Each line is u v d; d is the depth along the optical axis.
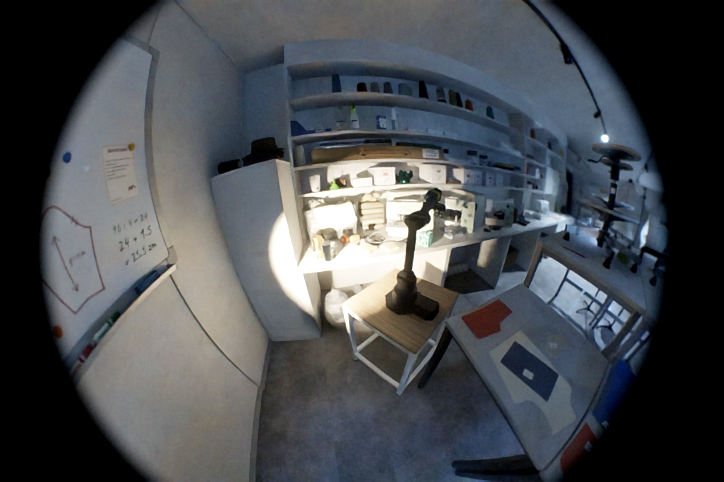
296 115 1.257
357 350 1.129
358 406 0.816
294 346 1.308
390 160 1.300
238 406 0.566
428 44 0.759
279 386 0.938
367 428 0.662
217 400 0.450
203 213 0.727
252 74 0.970
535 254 0.608
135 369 0.147
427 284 0.983
